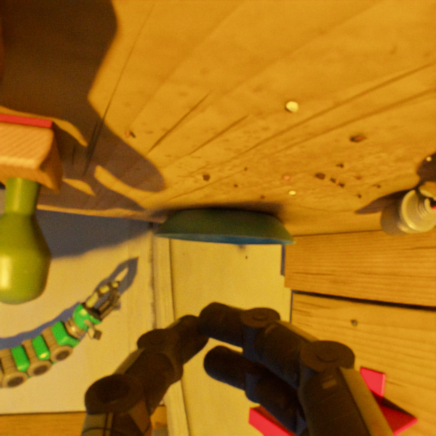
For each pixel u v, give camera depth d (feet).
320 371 0.272
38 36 0.189
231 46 0.208
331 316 1.505
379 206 0.755
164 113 0.323
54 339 2.486
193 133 0.376
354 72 0.225
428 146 0.349
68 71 0.239
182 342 0.415
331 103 0.279
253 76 0.246
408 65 0.203
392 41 0.181
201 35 0.197
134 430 0.257
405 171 0.457
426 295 1.020
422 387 1.018
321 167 0.479
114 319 3.369
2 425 2.255
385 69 0.214
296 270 1.677
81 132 0.379
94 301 2.587
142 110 0.317
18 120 0.320
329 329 1.503
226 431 2.314
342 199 0.704
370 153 0.398
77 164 0.527
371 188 0.583
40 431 2.393
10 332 2.745
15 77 0.241
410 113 0.276
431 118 0.278
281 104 0.291
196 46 0.210
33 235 0.374
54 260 3.318
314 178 0.545
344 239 1.411
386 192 0.604
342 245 1.417
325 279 1.485
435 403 0.957
